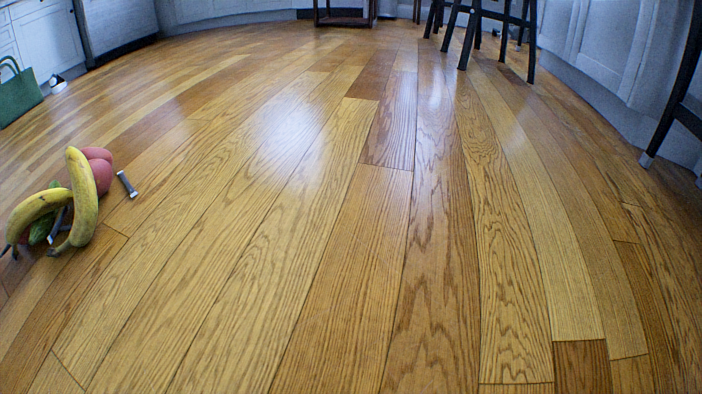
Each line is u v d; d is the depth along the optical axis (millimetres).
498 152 420
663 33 261
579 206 309
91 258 252
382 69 773
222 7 2080
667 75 312
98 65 1660
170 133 497
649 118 409
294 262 267
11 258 222
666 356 101
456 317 212
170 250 274
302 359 191
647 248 224
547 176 367
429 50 1042
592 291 202
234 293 238
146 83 855
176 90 724
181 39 1901
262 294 238
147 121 559
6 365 103
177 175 384
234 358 188
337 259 270
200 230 299
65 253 251
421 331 206
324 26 1613
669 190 318
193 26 2330
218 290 239
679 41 237
